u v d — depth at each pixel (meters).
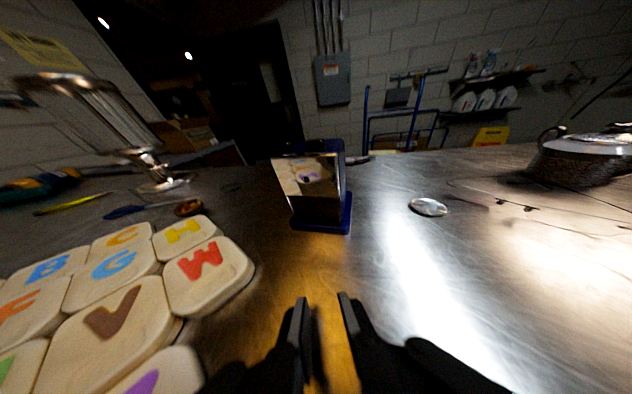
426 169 0.315
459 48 1.491
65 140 0.793
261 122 2.089
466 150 0.383
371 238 0.173
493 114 1.807
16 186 0.517
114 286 0.142
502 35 1.407
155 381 0.091
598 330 0.091
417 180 0.279
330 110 1.989
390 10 1.376
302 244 0.178
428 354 0.054
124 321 0.114
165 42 2.612
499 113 1.742
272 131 2.156
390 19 1.412
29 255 0.225
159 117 1.236
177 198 0.343
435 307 0.110
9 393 0.087
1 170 0.636
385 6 1.364
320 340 0.102
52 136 0.757
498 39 1.426
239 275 0.135
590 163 0.190
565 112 1.741
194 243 0.181
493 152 0.350
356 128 2.109
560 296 0.107
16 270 0.200
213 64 1.710
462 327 0.099
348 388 0.084
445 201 0.215
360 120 2.033
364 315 0.083
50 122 0.756
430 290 0.120
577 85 1.581
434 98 1.786
